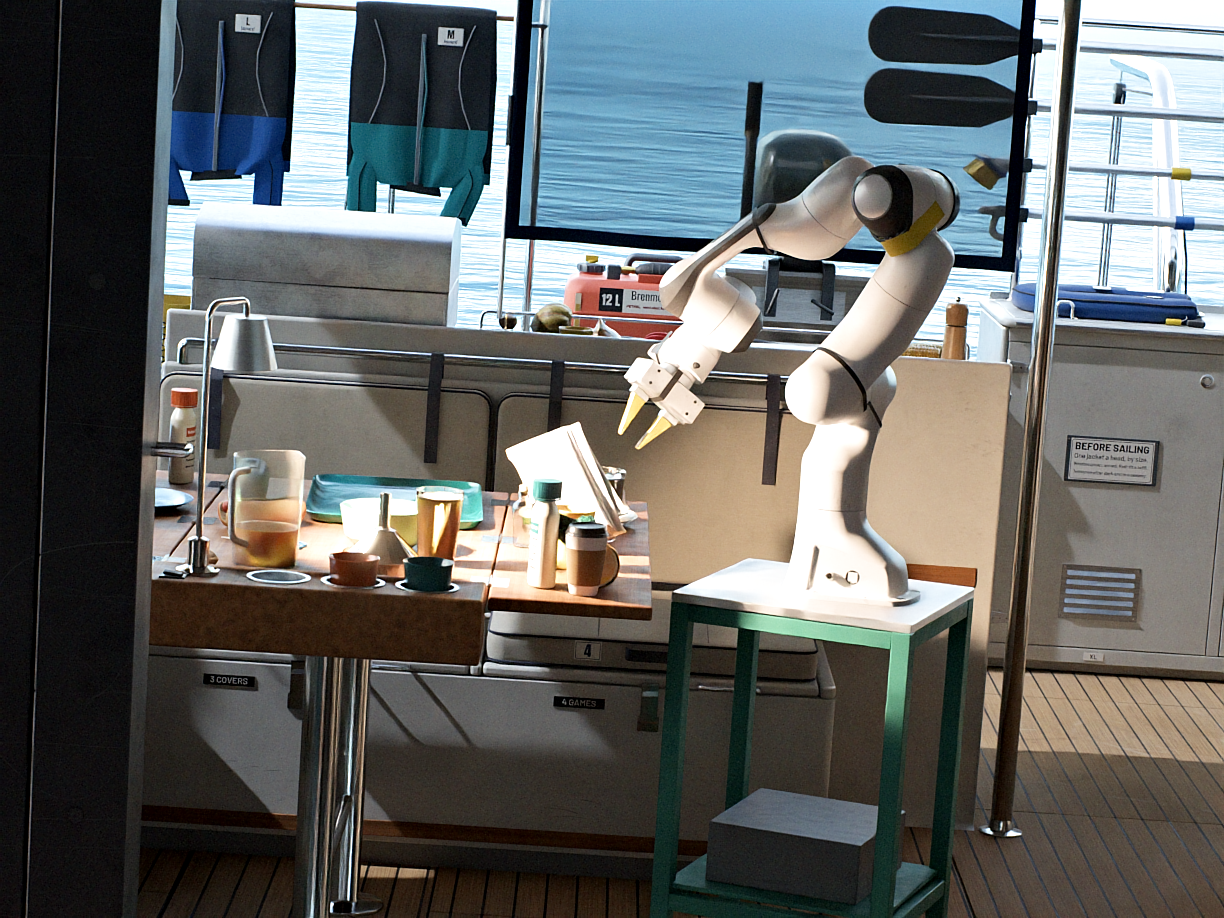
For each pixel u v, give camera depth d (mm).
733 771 5537
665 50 6306
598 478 5304
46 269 1925
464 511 5553
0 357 1932
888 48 6301
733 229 5255
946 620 5226
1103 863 6371
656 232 6361
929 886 5373
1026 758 7218
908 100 6328
